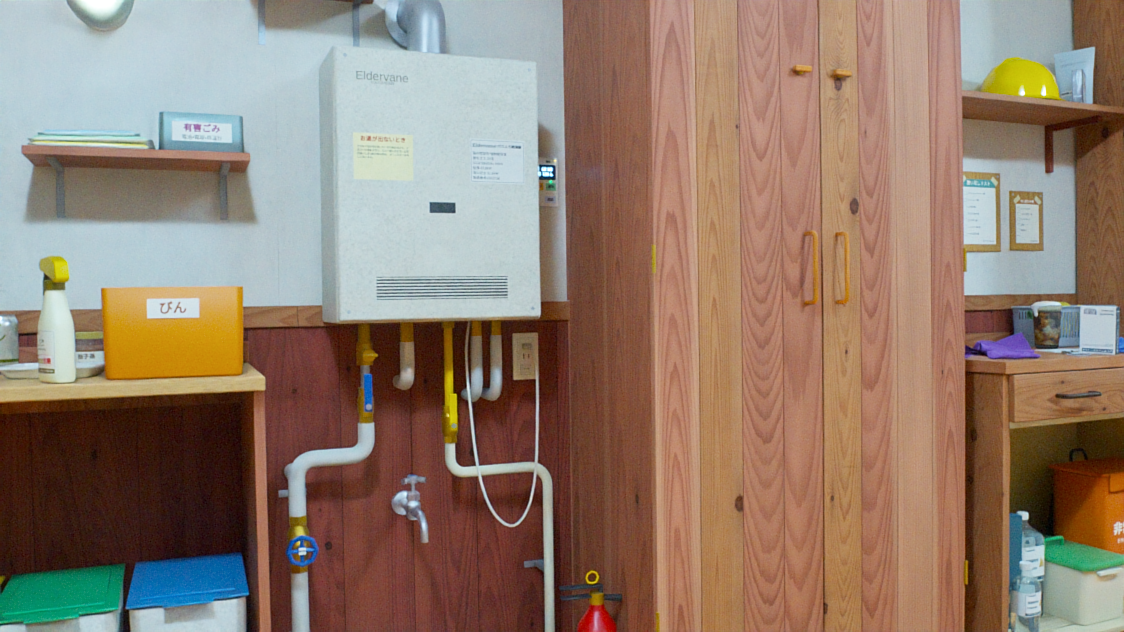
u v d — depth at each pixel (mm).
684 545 2060
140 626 1722
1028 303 3092
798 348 2169
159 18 2085
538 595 2445
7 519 1974
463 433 2362
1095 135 3101
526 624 2433
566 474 2471
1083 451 3000
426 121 2061
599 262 2277
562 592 2471
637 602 2123
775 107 2138
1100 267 3097
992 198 3039
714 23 2073
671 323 2040
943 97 2331
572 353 2445
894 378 2280
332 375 2236
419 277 2058
